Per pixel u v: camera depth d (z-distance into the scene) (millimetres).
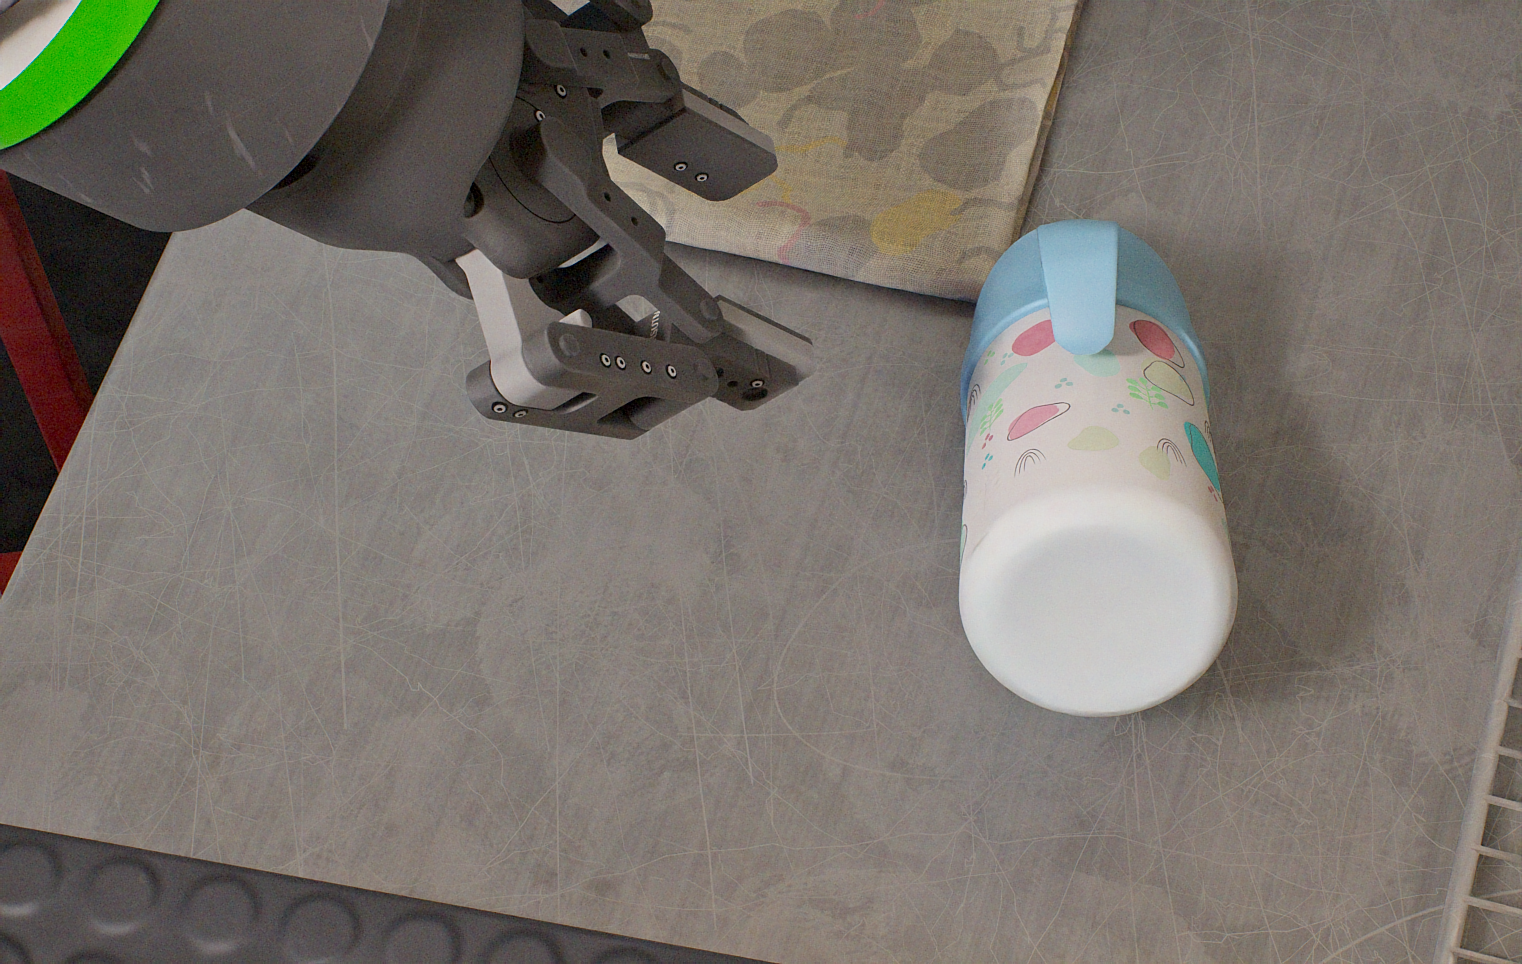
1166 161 1051
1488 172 1046
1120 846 941
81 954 929
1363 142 1053
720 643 974
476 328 1027
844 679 968
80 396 1690
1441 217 1039
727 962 923
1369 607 975
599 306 777
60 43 634
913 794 950
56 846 944
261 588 986
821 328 1025
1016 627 867
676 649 974
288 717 966
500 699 967
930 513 993
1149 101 1062
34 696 971
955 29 1072
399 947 928
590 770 956
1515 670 947
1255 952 925
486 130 718
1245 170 1049
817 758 956
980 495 881
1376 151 1051
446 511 997
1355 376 1012
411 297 1033
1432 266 1030
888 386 1014
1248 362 1015
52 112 648
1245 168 1049
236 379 1021
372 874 942
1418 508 990
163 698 970
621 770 956
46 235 2115
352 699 968
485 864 943
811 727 961
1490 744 934
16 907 936
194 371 1022
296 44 665
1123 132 1057
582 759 958
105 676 974
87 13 633
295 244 1043
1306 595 977
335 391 1018
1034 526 852
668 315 778
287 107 671
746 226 1029
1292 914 930
